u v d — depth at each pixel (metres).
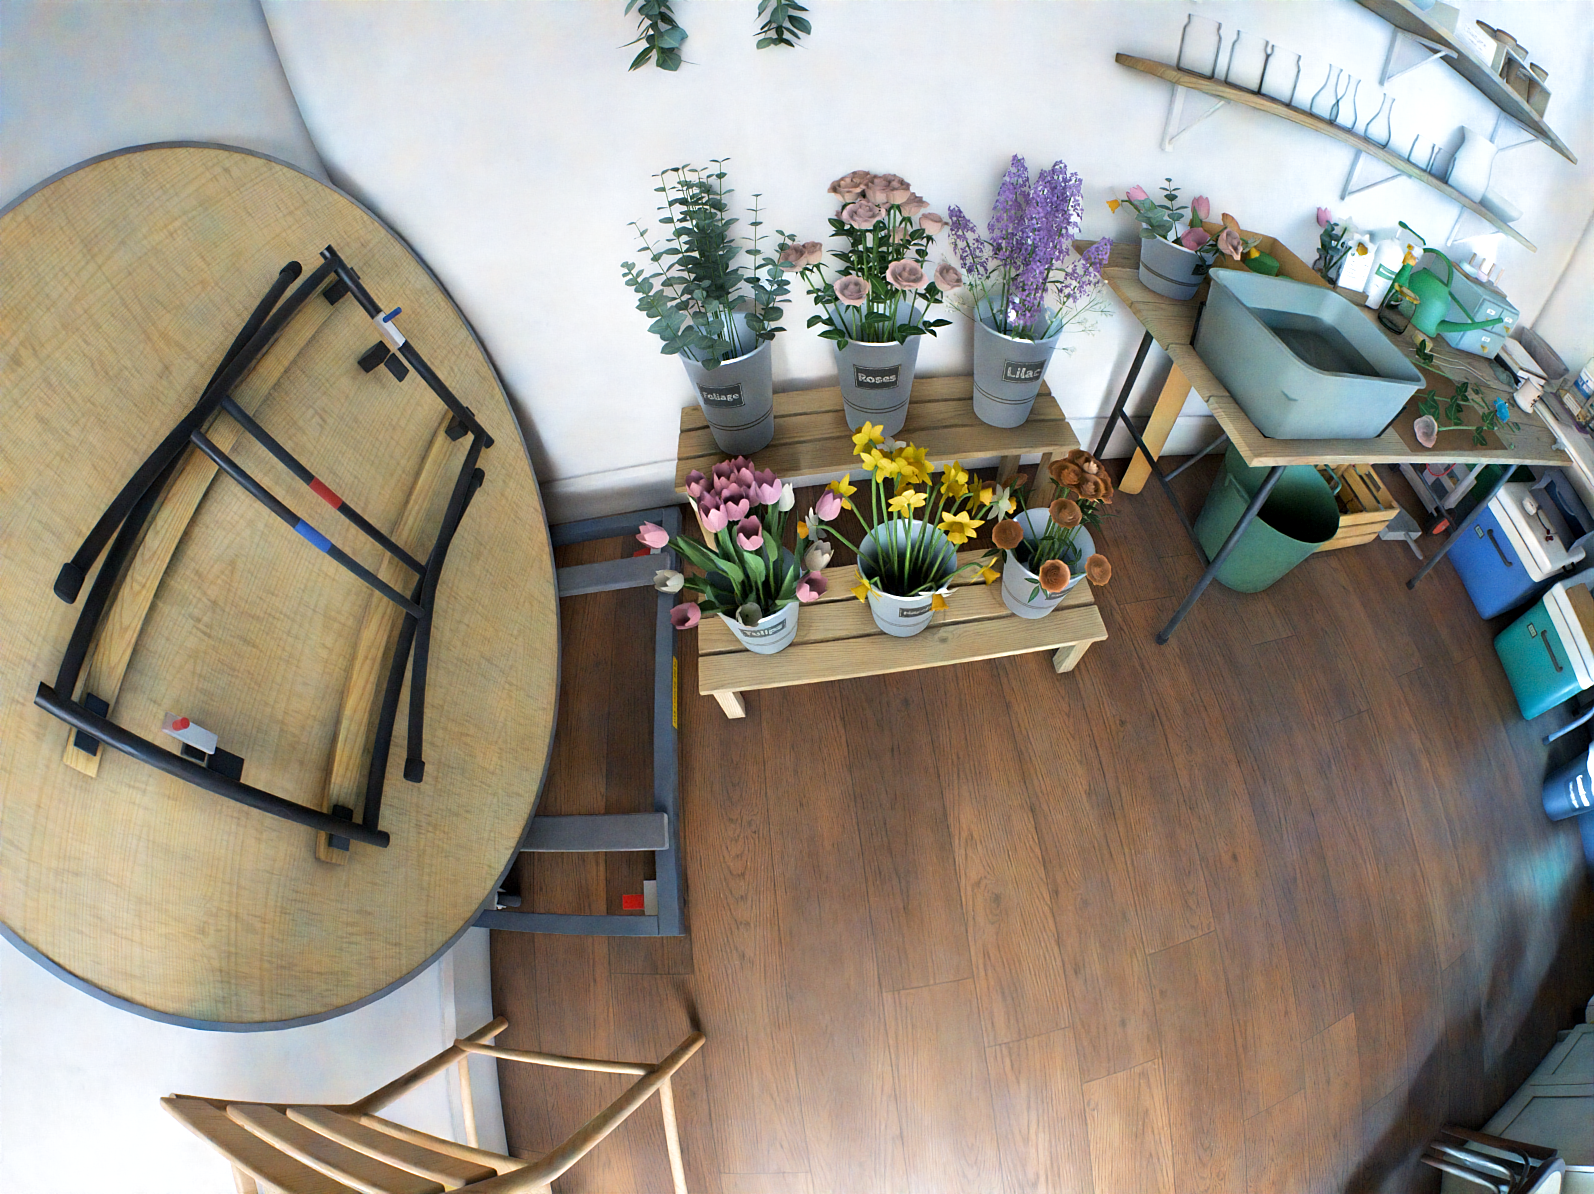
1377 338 0.652
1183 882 1.036
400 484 0.816
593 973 0.999
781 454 1.170
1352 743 1.144
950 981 0.981
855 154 0.891
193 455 0.401
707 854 1.145
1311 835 1.039
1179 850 1.076
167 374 0.358
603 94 0.711
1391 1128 0.542
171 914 0.268
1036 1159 0.743
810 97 0.782
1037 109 0.809
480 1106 0.743
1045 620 1.184
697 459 1.177
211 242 0.386
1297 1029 0.791
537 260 0.971
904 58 0.724
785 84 0.755
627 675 1.380
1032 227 0.789
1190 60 0.667
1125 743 1.223
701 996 0.980
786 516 1.046
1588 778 0.690
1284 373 0.607
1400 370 0.622
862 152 0.888
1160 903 1.019
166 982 0.221
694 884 1.110
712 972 1.008
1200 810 1.118
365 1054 0.552
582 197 0.879
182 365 0.381
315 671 0.588
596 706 1.338
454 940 0.679
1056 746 1.234
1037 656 1.357
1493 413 0.660
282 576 0.555
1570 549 0.939
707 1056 0.908
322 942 0.457
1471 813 0.954
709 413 1.078
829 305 1.192
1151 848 1.087
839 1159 0.778
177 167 0.279
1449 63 0.401
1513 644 1.120
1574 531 0.978
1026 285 0.863
